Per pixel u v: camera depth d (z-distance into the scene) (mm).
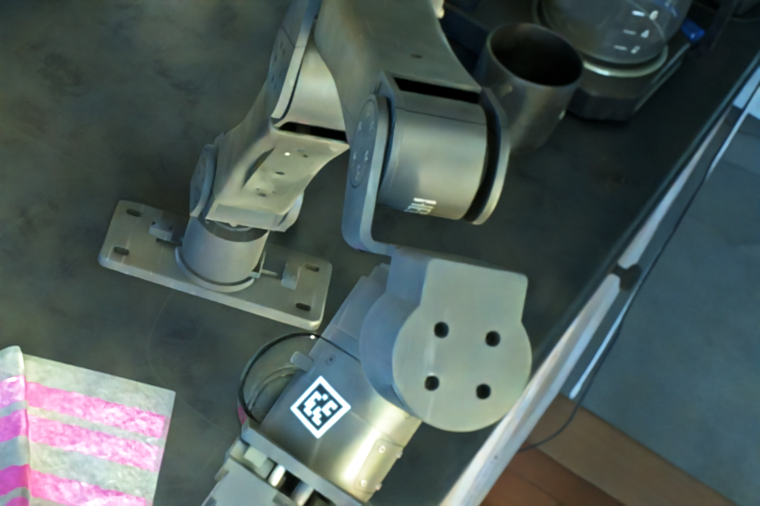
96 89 1516
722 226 2976
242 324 1348
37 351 1289
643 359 2706
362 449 768
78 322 1318
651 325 2765
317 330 1359
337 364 774
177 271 1362
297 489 752
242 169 1179
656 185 1567
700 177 3061
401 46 869
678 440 2596
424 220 1475
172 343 1320
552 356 1768
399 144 764
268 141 1092
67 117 1482
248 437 751
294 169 1146
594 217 1520
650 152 1601
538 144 1554
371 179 769
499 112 783
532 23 1557
